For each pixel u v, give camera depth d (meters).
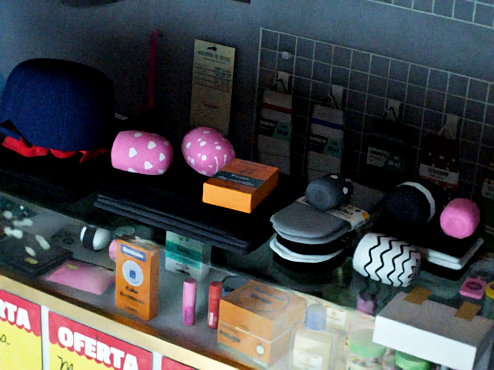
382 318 1.320
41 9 3.023
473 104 2.456
